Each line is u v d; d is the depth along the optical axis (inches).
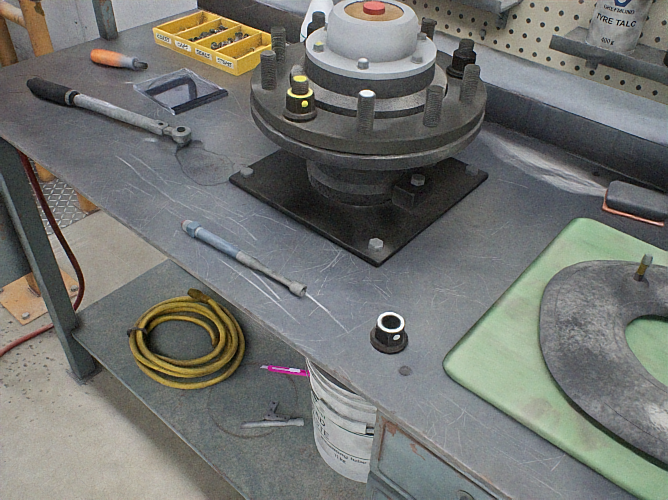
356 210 34.95
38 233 55.16
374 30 29.60
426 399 25.72
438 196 36.32
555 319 28.19
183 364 59.03
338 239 32.94
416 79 30.74
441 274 31.74
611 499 22.60
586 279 30.28
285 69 34.35
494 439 24.36
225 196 36.33
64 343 64.63
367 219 34.34
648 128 38.74
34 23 72.36
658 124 38.21
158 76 48.40
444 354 27.63
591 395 25.02
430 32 35.82
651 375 26.05
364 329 28.62
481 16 41.43
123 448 62.11
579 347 26.86
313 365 45.53
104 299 67.26
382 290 30.67
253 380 59.62
